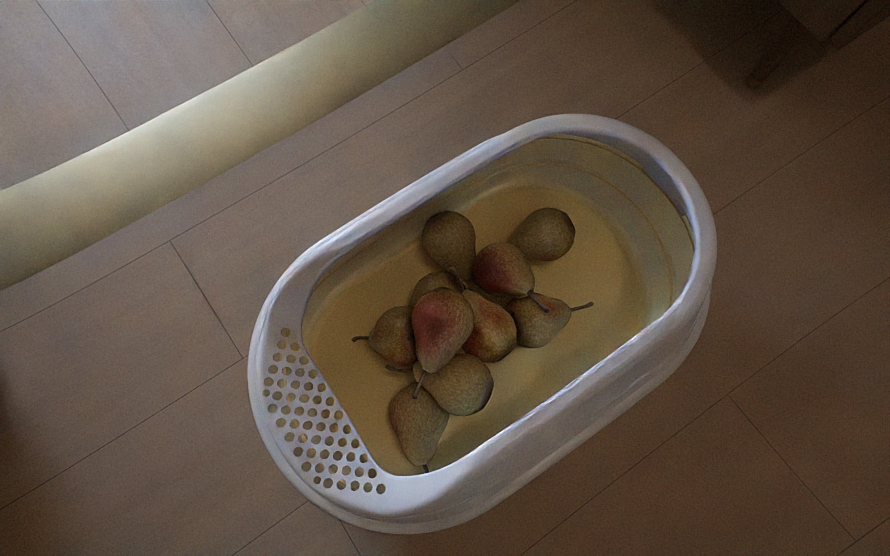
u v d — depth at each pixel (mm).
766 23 872
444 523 582
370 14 861
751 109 833
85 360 717
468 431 699
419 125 816
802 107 834
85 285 743
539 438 542
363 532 669
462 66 844
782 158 812
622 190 746
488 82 838
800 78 847
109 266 750
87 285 743
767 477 695
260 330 632
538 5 875
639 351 550
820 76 848
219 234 765
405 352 637
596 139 704
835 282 764
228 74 832
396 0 868
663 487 689
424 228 712
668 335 557
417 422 635
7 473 682
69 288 741
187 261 754
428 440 637
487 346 638
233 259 756
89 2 856
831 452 705
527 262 692
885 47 860
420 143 809
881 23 870
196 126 804
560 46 856
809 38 865
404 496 555
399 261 757
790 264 770
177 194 779
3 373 712
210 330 730
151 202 773
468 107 826
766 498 689
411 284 749
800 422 714
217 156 792
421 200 590
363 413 703
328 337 728
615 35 863
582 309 744
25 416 699
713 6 879
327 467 585
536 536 671
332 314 736
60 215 764
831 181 803
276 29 854
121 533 666
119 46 839
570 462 694
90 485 679
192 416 701
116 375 713
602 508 681
